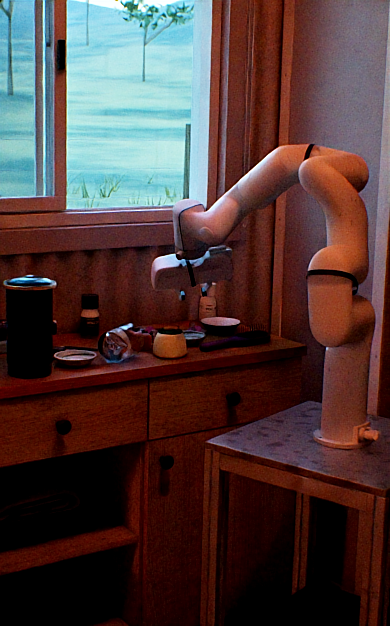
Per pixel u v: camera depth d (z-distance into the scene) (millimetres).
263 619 2270
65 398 2220
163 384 2357
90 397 2254
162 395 2361
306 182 2090
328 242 2106
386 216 2556
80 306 2647
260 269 2966
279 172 2180
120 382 2291
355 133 2635
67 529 2444
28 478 2468
